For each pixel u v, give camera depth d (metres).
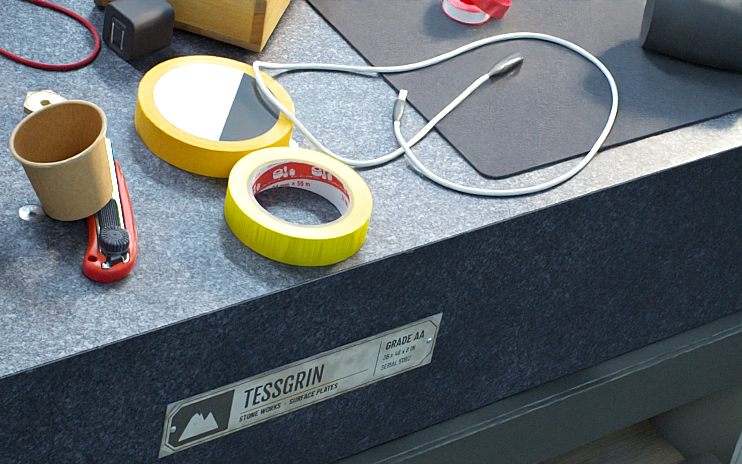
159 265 1.613
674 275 1.943
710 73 1.968
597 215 1.816
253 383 1.659
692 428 2.641
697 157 1.863
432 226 1.715
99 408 1.568
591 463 2.556
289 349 1.664
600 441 2.589
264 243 1.639
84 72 1.785
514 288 1.802
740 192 1.932
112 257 1.584
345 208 1.693
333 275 1.646
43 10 1.843
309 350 1.680
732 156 1.891
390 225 1.705
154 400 1.601
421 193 1.746
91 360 1.534
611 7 2.024
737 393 2.564
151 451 1.632
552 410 1.940
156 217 1.656
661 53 1.978
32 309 1.548
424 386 1.803
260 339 1.636
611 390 1.983
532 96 1.882
